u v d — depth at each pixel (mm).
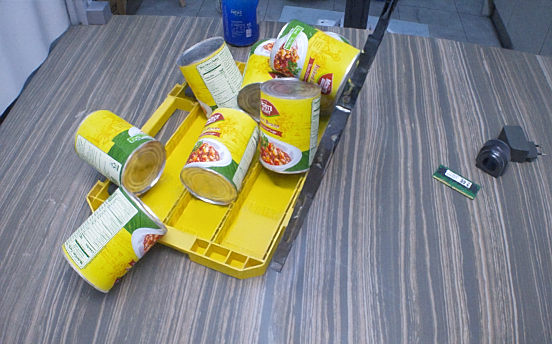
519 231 607
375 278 566
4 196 641
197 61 650
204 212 626
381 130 729
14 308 529
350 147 705
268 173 670
